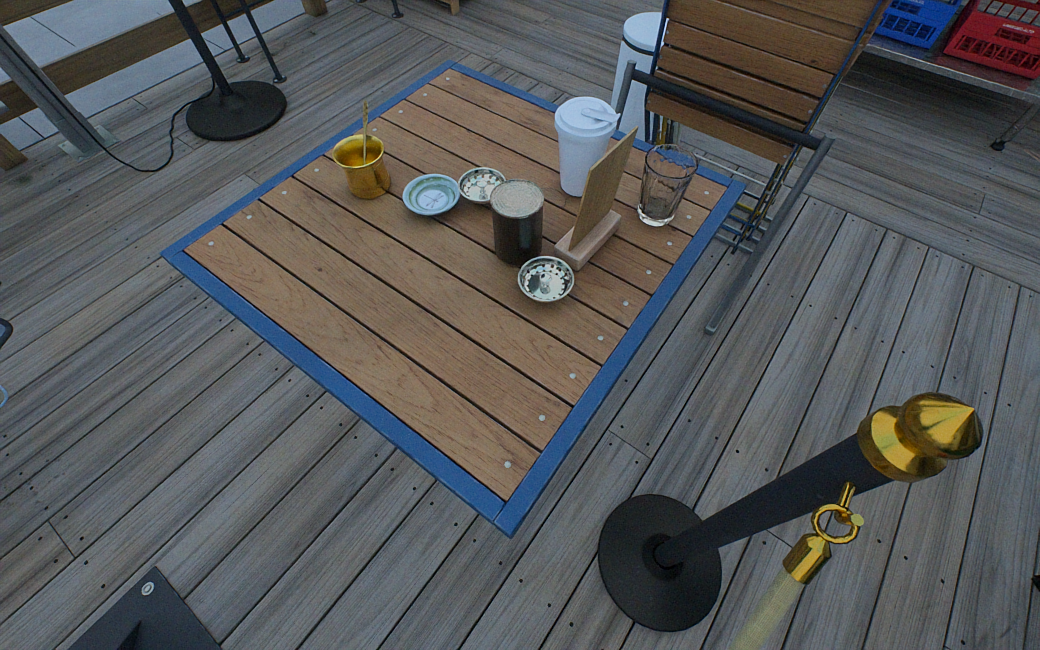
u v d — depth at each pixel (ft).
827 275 5.445
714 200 2.686
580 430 1.945
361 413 1.982
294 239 2.519
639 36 5.619
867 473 1.397
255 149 6.657
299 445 4.349
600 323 2.232
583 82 7.582
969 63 6.466
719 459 4.323
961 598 3.696
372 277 2.380
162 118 7.043
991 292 5.315
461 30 8.476
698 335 5.002
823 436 4.403
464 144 2.954
